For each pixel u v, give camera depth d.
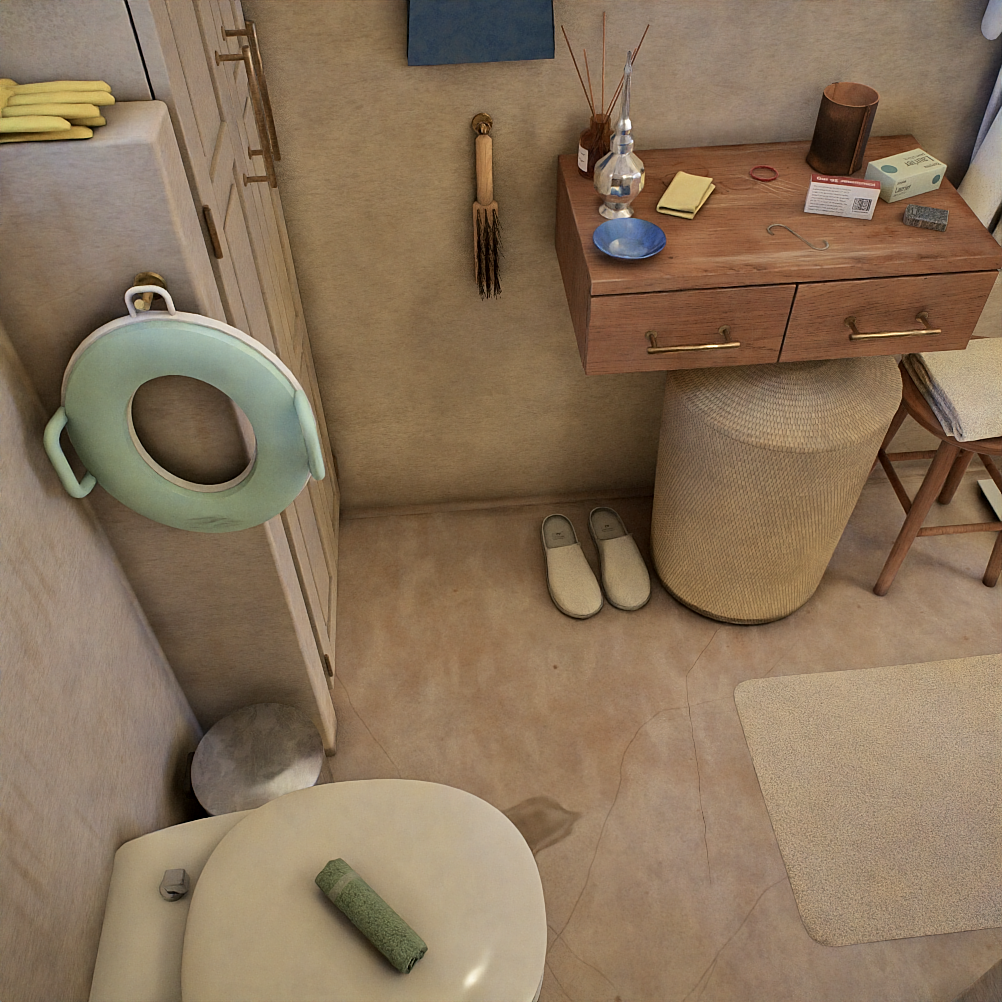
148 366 1.025
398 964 1.070
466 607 1.998
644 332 1.413
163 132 0.919
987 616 1.967
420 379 1.906
